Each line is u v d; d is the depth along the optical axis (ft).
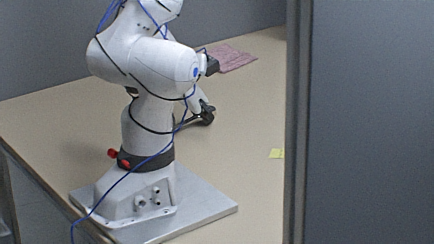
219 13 8.609
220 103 7.197
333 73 2.916
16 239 7.843
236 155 6.263
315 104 2.918
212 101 7.243
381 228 3.509
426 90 3.326
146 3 4.927
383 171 3.351
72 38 7.603
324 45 2.829
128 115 5.133
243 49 8.488
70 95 7.459
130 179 5.236
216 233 5.252
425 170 3.556
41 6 7.271
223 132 6.647
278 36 8.849
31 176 6.388
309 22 2.768
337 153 3.108
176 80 4.832
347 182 3.221
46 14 7.334
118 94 7.449
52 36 7.460
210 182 5.880
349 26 2.874
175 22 8.290
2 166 7.438
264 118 6.879
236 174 5.981
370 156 3.252
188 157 6.252
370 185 3.330
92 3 7.593
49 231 10.413
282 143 6.433
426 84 3.310
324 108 2.958
